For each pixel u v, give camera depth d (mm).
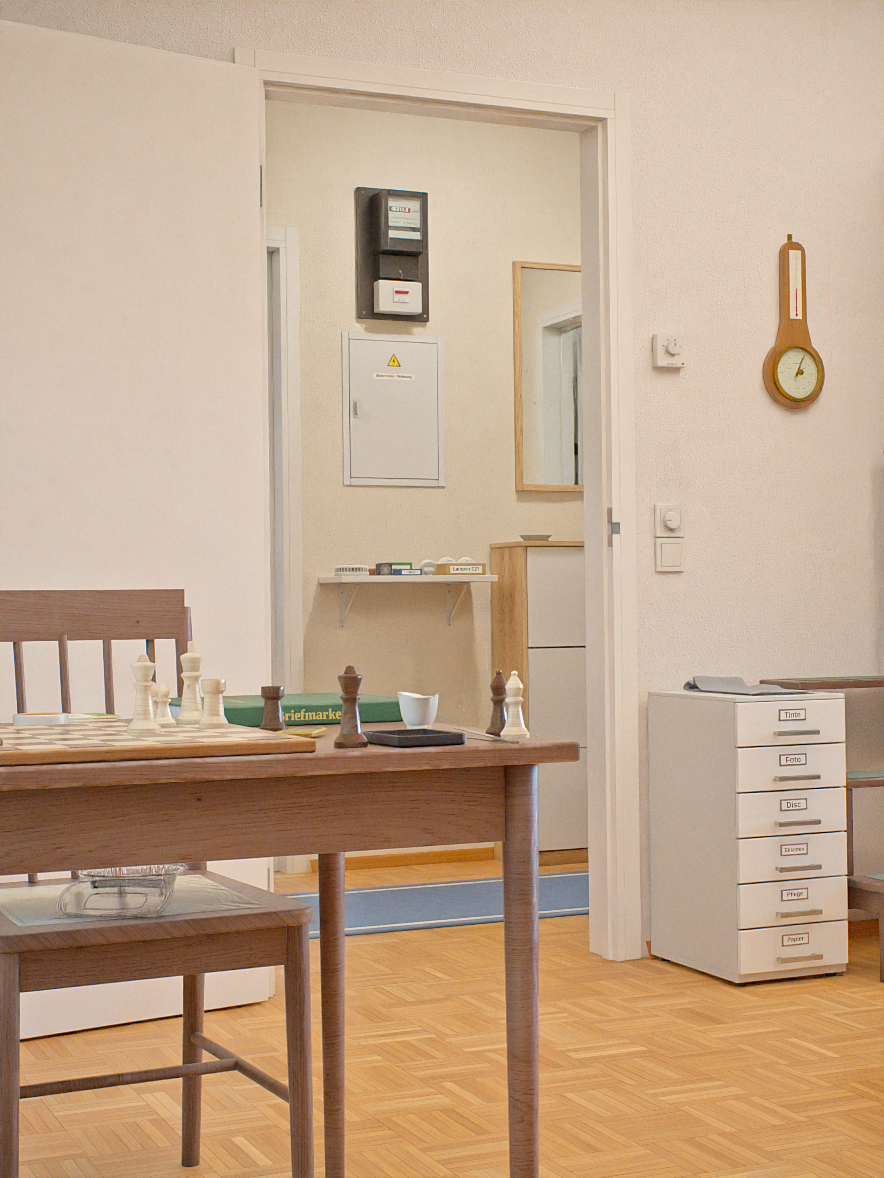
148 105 3718
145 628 2727
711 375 4408
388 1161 2746
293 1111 2346
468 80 4143
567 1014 3723
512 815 1925
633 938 4286
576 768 5894
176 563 3741
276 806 1827
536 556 5846
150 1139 2875
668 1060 3336
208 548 3785
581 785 5901
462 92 4137
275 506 5825
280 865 5804
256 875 3840
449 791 1904
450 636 5998
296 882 5574
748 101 4461
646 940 4314
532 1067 1927
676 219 4374
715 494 4408
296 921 2334
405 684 5931
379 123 5920
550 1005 3809
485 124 6074
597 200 4311
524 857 1924
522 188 6127
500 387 6084
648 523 4331
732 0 4446
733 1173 2668
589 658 4390
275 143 5775
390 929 4703
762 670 4456
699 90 4405
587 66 4281
